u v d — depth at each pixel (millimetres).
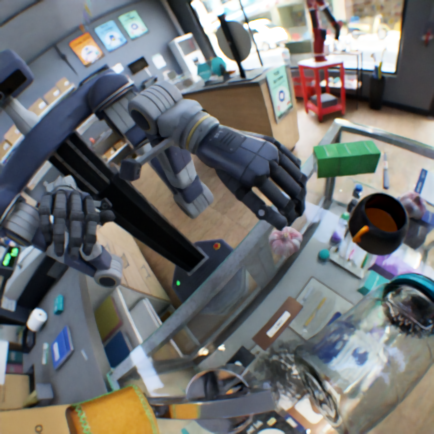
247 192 195
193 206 461
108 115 327
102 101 305
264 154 178
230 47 947
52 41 1486
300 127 1902
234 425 140
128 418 106
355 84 1507
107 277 461
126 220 679
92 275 455
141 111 202
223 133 198
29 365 388
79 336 389
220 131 200
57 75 1869
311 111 2017
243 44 893
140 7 1947
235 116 1476
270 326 416
